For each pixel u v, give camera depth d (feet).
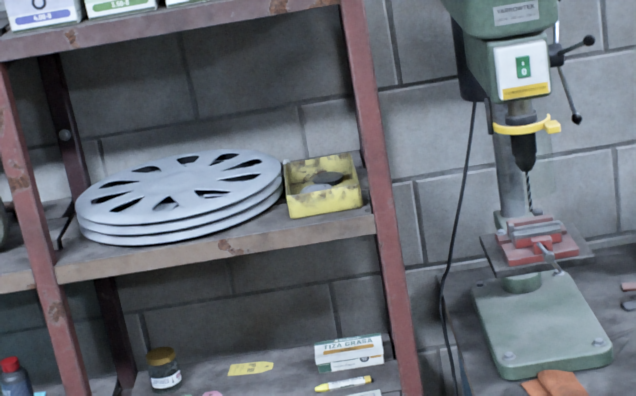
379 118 5.917
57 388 7.813
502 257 6.140
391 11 7.114
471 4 5.657
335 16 7.112
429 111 7.330
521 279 6.884
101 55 7.178
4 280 6.213
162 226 6.153
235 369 7.616
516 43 5.688
